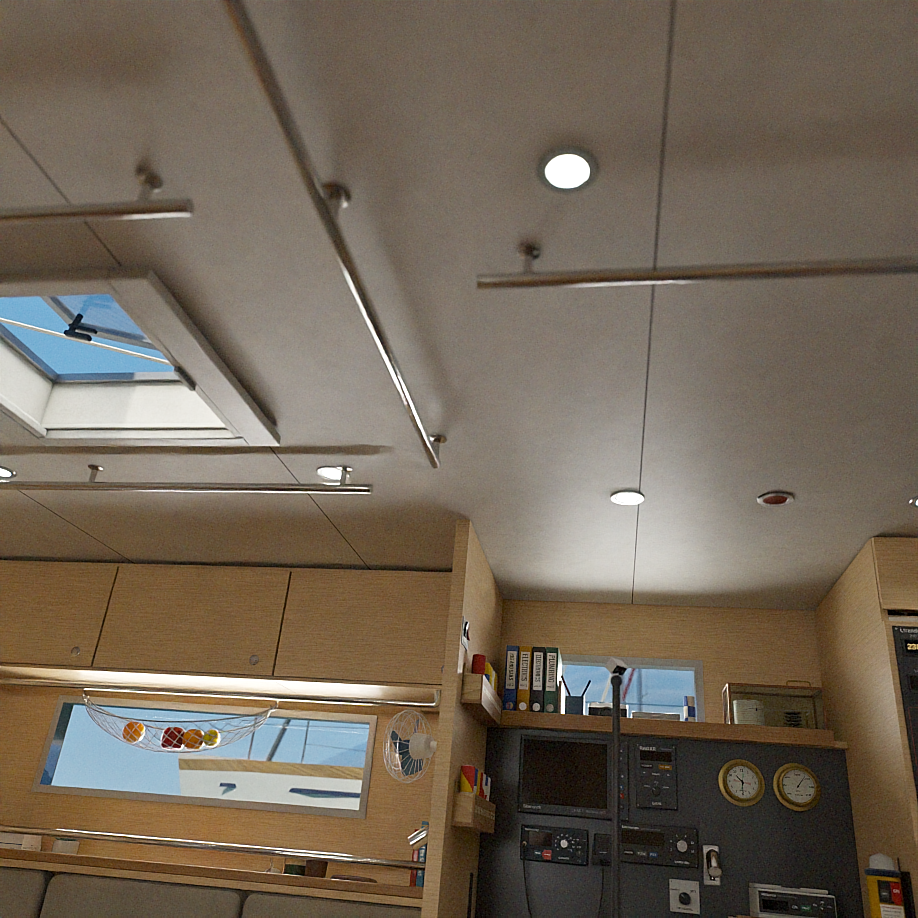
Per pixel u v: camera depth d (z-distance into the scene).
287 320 1.584
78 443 2.088
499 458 2.055
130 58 1.075
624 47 1.001
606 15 0.966
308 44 1.033
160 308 1.515
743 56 0.999
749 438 1.856
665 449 1.938
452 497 2.305
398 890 2.529
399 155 1.185
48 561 3.155
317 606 2.876
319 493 2.358
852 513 2.179
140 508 2.590
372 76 1.068
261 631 2.870
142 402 2.073
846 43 0.974
